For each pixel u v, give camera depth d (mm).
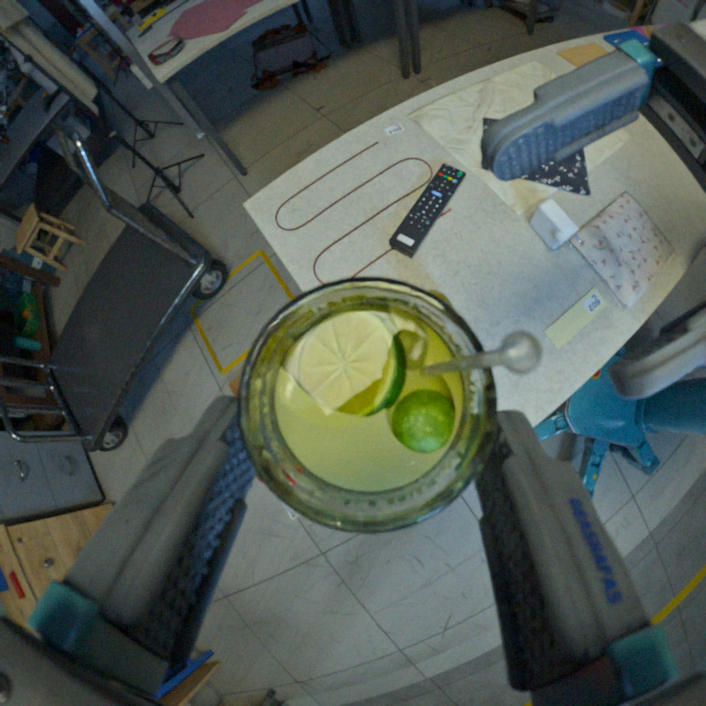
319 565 1180
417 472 97
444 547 1102
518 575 54
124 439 1439
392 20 1588
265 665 1137
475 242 487
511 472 65
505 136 84
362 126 564
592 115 75
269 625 1171
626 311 420
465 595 1048
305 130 1513
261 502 1265
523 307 459
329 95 1532
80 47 3627
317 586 1167
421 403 97
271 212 569
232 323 1409
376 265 513
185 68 1954
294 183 570
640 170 438
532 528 50
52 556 844
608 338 422
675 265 404
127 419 1466
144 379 1474
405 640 1055
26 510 905
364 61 1542
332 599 1146
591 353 426
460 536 1097
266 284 1404
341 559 1168
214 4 870
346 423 99
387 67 1499
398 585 1108
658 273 409
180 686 963
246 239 1464
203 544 61
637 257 420
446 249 495
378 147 549
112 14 1593
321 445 100
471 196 500
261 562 1226
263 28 1854
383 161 541
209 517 66
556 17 1359
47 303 1801
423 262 499
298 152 1493
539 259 463
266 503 1261
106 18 691
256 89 1659
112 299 1234
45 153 1976
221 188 1557
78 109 1983
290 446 100
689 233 400
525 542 54
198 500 58
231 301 1428
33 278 1565
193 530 59
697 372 954
